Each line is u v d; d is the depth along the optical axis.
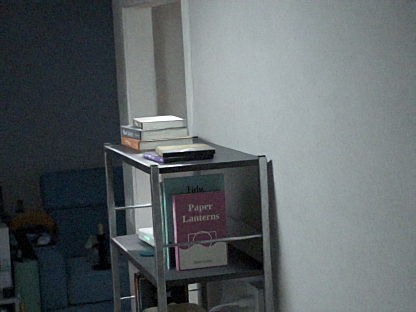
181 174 4.356
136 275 3.008
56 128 7.424
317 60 2.140
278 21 2.351
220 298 3.039
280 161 2.417
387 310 1.911
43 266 6.428
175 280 2.437
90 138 7.503
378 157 1.890
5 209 7.377
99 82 7.481
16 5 7.257
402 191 1.807
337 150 2.075
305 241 2.299
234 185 2.800
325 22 2.082
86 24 7.412
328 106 2.102
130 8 4.070
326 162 2.138
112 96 7.520
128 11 4.069
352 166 2.009
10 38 7.268
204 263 2.542
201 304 3.132
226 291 2.969
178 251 2.520
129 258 2.757
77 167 7.497
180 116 4.329
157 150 2.608
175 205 2.506
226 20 2.744
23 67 7.313
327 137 2.121
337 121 2.063
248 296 2.600
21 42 7.292
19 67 7.305
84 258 6.963
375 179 1.911
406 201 1.795
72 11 7.374
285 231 2.424
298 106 2.270
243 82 2.644
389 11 1.799
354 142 1.990
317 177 2.195
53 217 7.174
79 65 7.427
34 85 7.348
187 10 3.106
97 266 6.791
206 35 2.946
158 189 2.400
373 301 1.969
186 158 2.505
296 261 2.368
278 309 2.525
